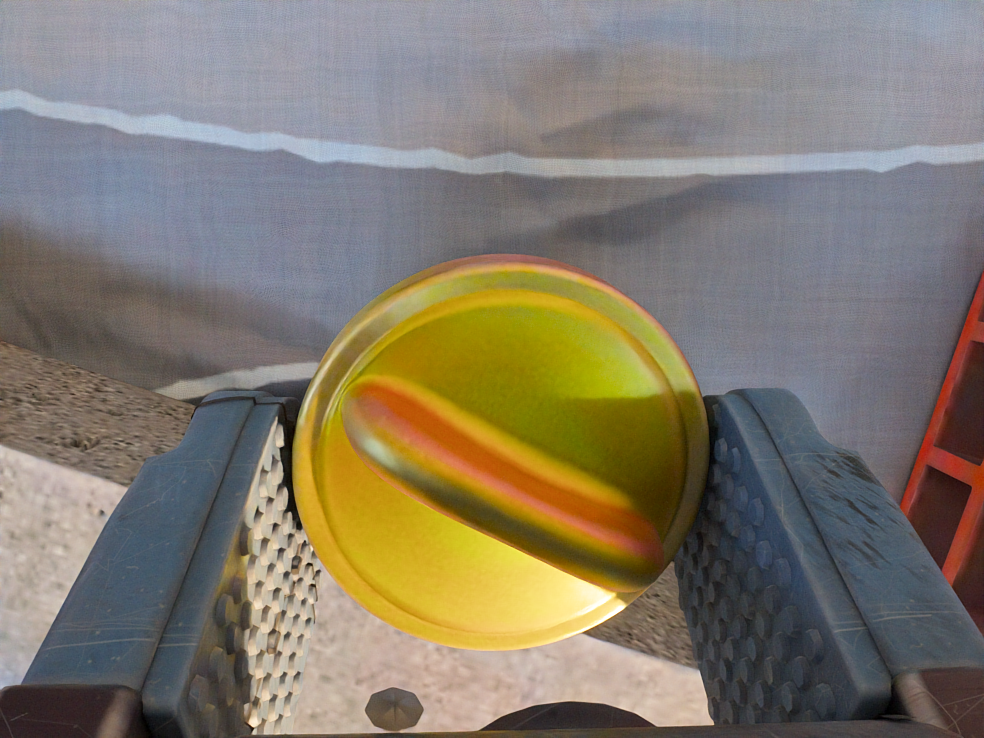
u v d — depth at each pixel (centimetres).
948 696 5.7
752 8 17.0
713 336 18.1
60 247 17.7
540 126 17.4
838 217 17.7
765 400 9.1
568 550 8.0
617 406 8.9
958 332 18.1
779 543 7.6
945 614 6.5
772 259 17.8
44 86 17.2
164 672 6.0
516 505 7.8
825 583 6.9
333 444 8.8
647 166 17.5
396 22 17.0
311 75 17.2
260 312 17.9
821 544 7.3
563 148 17.4
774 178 17.5
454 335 8.5
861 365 18.2
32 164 17.4
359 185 17.5
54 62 17.1
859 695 6.0
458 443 8.1
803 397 18.3
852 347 18.1
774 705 7.7
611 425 9.0
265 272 17.8
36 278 17.8
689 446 9.4
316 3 16.9
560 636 9.9
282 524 9.0
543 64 17.2
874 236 17.8
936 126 17.4
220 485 7.8
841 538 7.2
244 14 17.0
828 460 8.2
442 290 8.5
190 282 17.8
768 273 17.9
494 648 9.9
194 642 6.3
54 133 17.3
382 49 17.1
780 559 7.5
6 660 13.3
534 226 17.7
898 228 17.7
